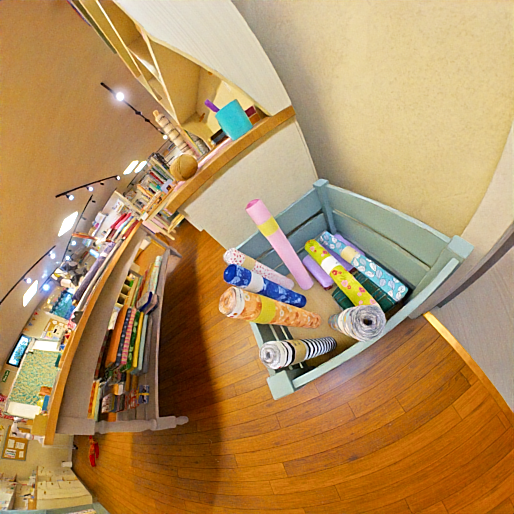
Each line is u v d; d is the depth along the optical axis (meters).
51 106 0.545
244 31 0.146
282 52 0.207
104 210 4.339
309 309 0.536
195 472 0.576
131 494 0.570
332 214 0.492
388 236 0.299
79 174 1.915
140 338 1.097
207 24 0.123
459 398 0.222
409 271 0.287
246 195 0.440
